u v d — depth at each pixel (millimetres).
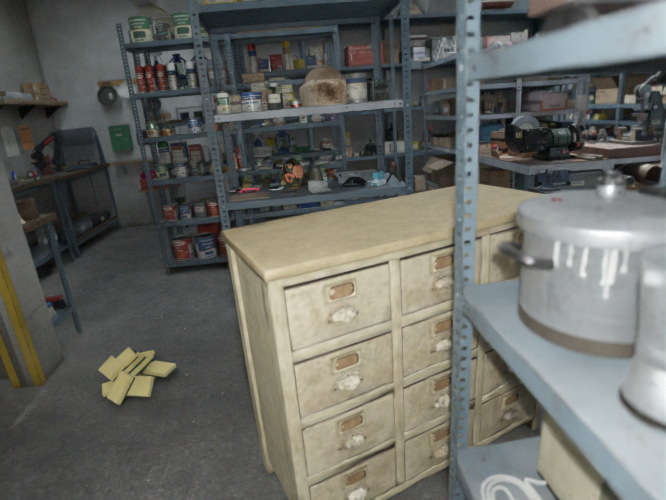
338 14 2163
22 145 4385
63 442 1732
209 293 3163
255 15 2031
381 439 1214
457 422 851
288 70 3490
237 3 1771
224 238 1222
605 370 518
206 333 2567
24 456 1663
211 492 1448
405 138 2015
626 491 381
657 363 408
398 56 5189
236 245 1099
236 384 2047
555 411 493
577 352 560
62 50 4802
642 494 361
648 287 403
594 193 600
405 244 1053
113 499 1442
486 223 1165
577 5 465
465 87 646
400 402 1208
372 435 1193
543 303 576
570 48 399
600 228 485
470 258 778
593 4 468
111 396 1966
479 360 1325
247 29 2242
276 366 1019
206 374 2148
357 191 2077
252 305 1167
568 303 542
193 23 1775
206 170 5094
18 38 4443
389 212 1314
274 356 1015
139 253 4316
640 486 363
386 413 1196
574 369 526
